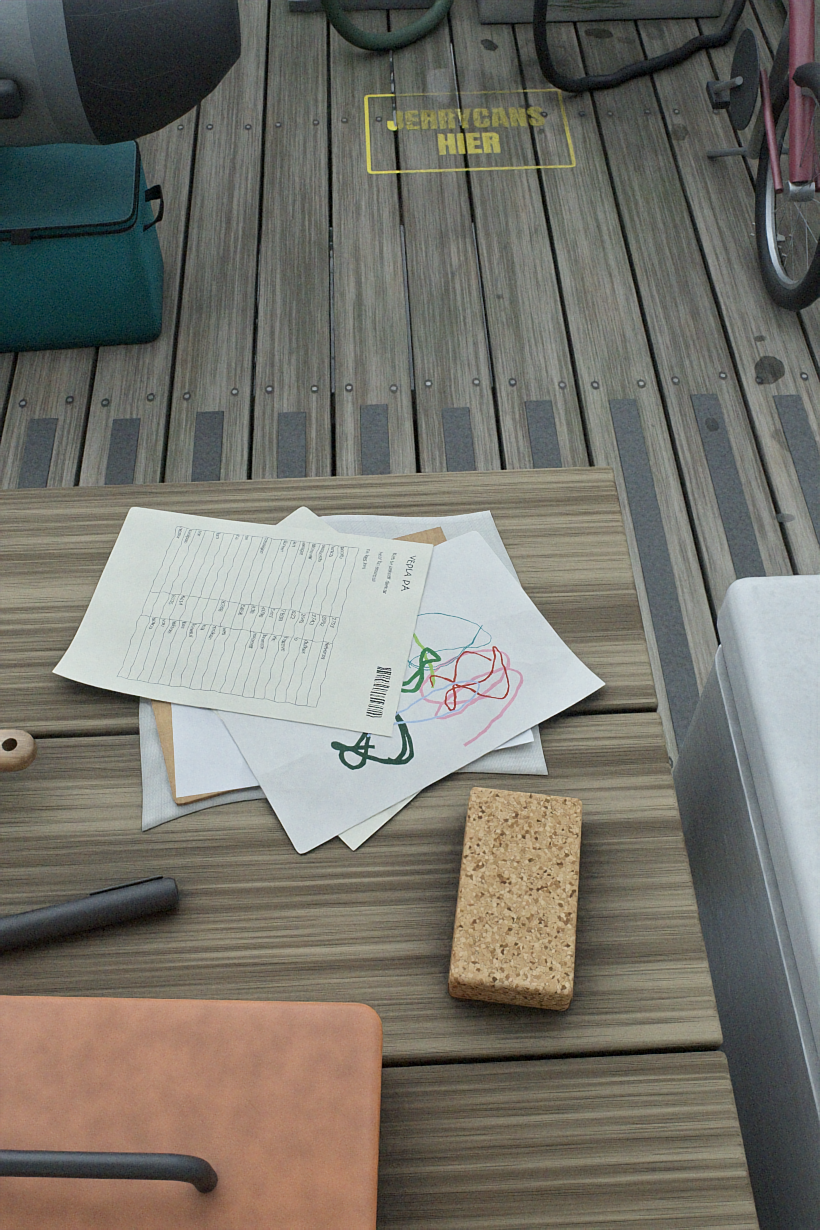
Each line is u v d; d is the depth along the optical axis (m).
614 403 2.058
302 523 0.809
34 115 1.743
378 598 0.767
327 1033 0.541
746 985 0.780
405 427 2.029
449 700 0.723
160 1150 0.513
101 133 1.794
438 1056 0.610
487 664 0.737
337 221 2.350
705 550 1.875
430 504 0.821
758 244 2.244
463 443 2.006
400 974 0.633
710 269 2.265
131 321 2.105
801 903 0.668
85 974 0.634
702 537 1.890
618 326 2.174
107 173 2.009
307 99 2.593
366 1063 0.534
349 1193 0.503
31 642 0.756
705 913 0.876
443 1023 0.618
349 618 0.758
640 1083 0.601
